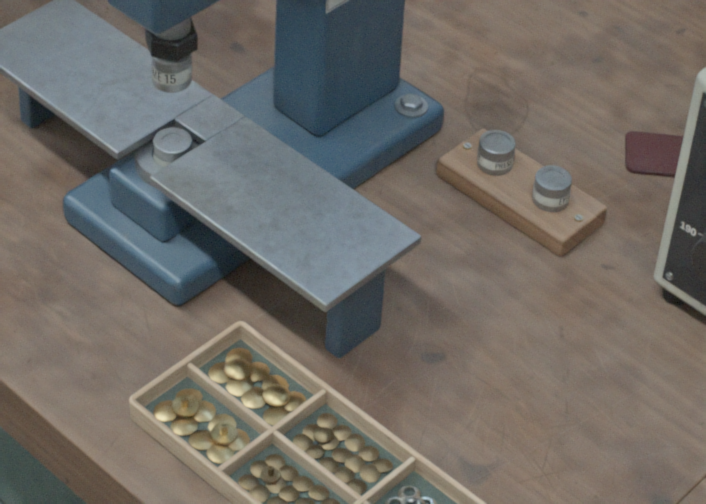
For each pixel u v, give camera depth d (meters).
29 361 1.024
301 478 0.967
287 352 1.041
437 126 1.173
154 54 1.004
